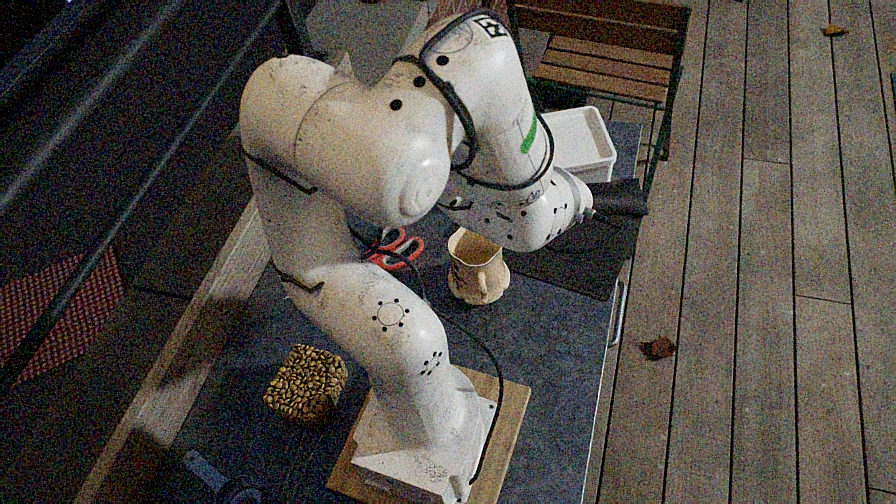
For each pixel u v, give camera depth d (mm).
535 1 1520
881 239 1913
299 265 589
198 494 789
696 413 1667
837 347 1731
